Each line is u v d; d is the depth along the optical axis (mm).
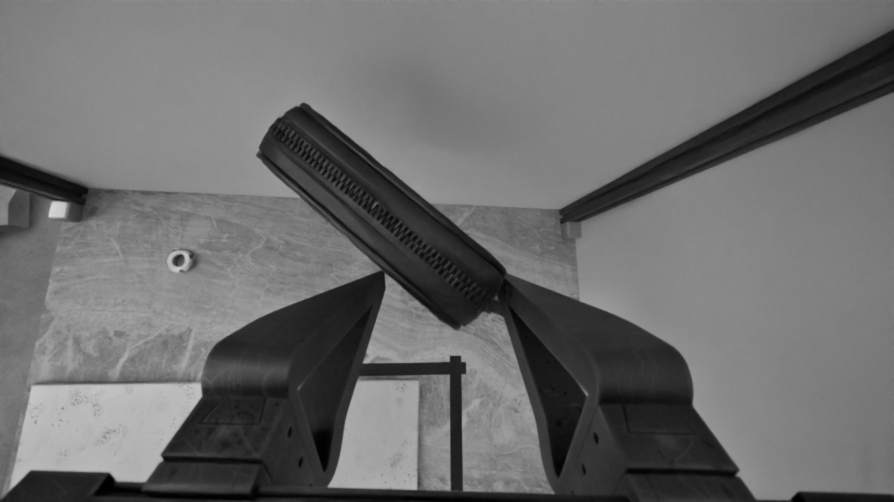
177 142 257
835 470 171
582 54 160
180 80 183
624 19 140
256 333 79
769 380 201
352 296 108
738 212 223
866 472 160
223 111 213
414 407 358
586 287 395
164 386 335
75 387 326
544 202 399
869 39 149
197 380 347
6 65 173
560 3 133
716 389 234
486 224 413
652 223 297
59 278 350
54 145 265
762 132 193
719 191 236
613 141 246
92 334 344
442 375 375
